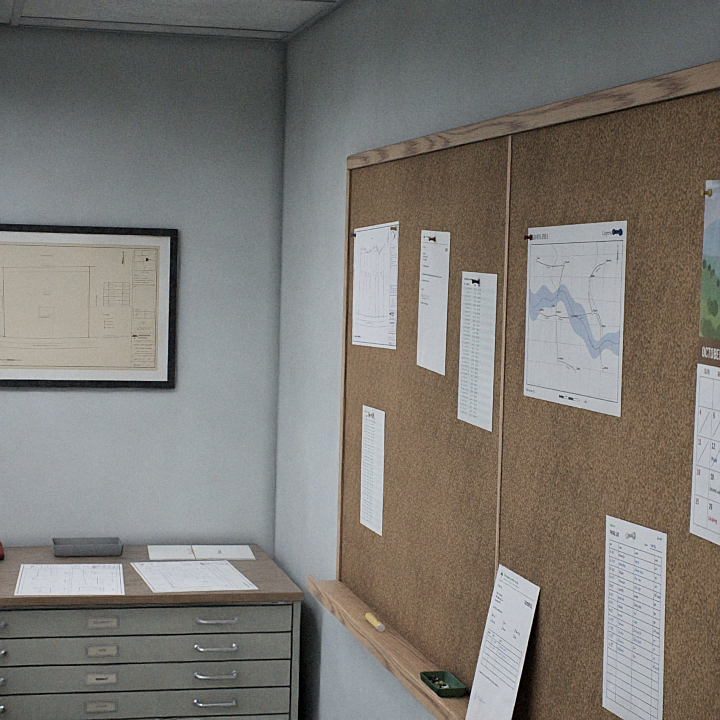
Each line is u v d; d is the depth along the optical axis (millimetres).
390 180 3736
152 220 5040
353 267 4086
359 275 4017
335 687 4293
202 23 4780
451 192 3258
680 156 2204
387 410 3733
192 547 5039
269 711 4437
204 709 4398
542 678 2704
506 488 2899
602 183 2476
